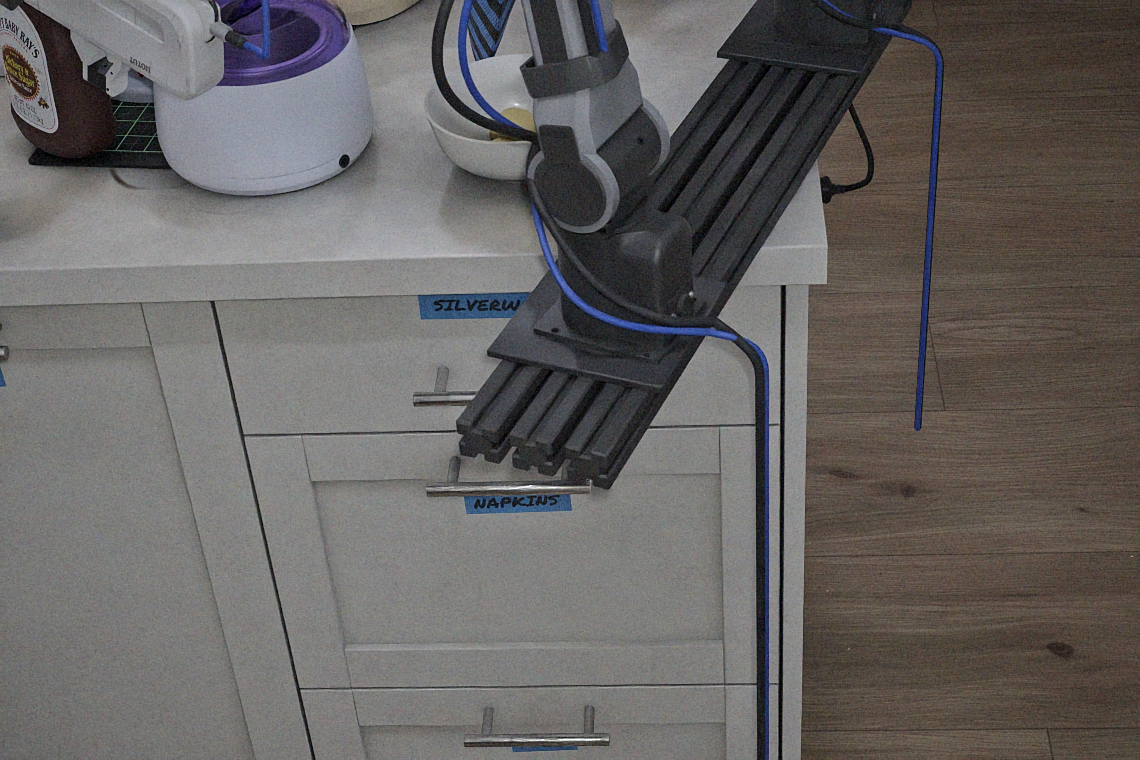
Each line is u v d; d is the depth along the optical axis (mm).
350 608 1681
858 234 3049
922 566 2410
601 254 1195
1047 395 2677
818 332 2838
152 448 1576
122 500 1614
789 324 1456
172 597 1684
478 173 1451
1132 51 3490
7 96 1663
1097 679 2232
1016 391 2689
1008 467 2556
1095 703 2202
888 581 2392
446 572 1648
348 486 1592
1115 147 3216
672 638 1685
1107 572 2378
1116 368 2717
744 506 1573
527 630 1688
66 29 1478
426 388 1512
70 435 1572
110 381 1534
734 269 1341
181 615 1697
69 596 1689
